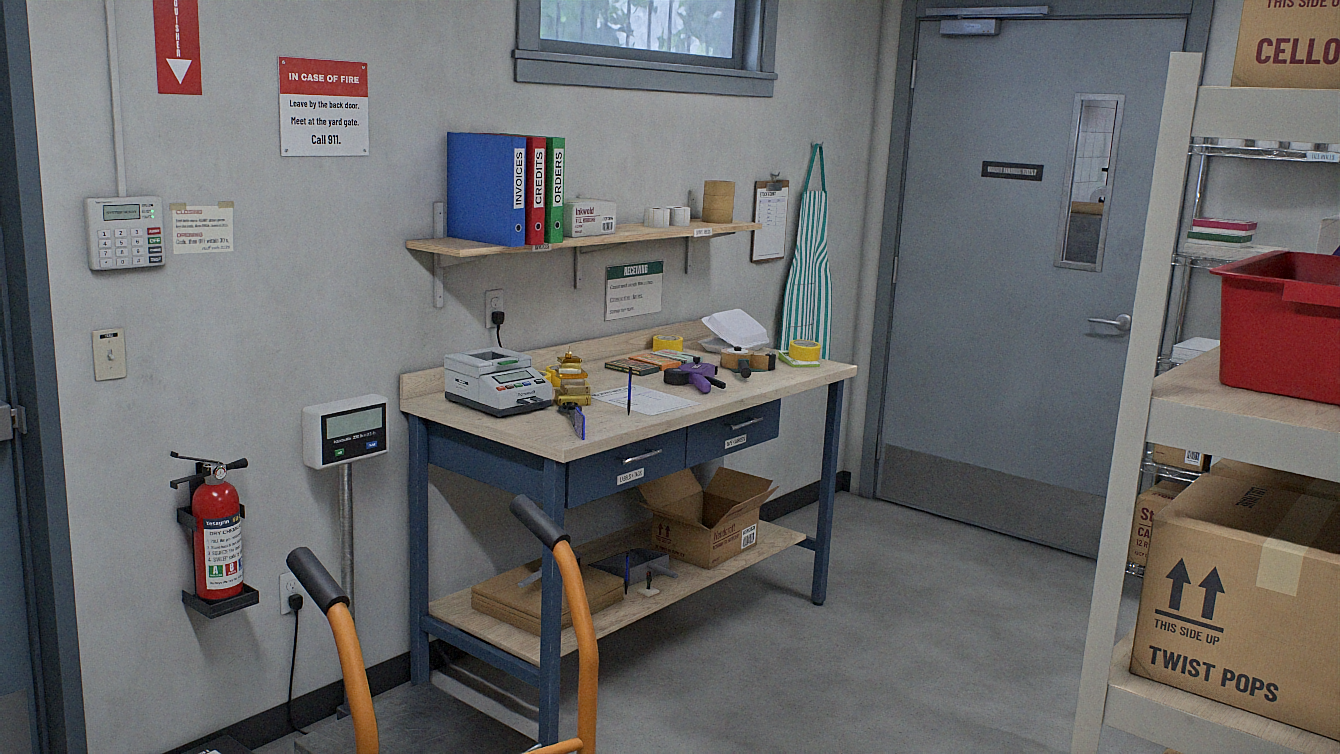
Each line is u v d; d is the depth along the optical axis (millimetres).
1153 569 1578
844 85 4737
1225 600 1525
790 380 3637
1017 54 4523
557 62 3432
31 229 2375
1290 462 1397
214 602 2750
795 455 4980
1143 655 1605
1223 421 1440
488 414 3085
